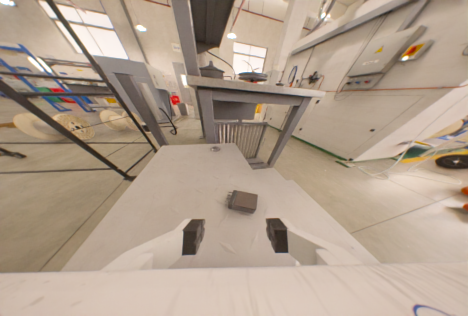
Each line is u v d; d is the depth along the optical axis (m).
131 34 4.181
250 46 5.262
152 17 4.005
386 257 0.499
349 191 0.869
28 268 0.398
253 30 4.818
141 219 0.120
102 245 0.097
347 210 0.710
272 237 0.066
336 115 1.329
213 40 0.895
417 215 0.711
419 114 0.819
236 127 0.658
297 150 1.539
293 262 0.096
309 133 1.720
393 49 0.832
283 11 4.287
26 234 0.486
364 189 0.902
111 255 0.092
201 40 0.909
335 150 1.394
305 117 1.751
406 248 0.537
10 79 4.151
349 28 1.083
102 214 0.584
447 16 0.678
